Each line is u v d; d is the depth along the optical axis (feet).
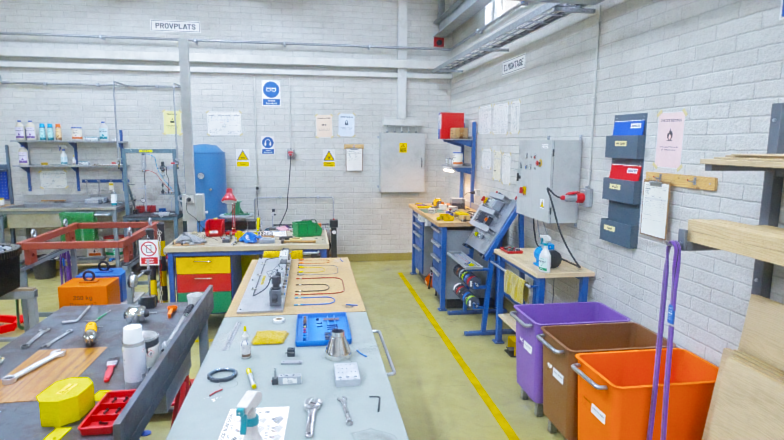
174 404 9.571
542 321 11.544
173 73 22.169
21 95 21.401
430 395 11.618
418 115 24.035
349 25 22.992
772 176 7.223
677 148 9.321
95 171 22.252
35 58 21.285
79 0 21.228
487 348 14.299
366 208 24.287
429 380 12.349
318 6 22.678
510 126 17.036
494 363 13.331
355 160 23.754
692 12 8.914
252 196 23.410
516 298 12.440
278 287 8.367
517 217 16.572
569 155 12.510
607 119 11.498
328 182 23.842
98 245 14.322
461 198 20.431
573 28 12.909
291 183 23.592
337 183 23.912
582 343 10.262
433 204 21.752
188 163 16.478
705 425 7.661
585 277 12.053
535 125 15.155
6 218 20.796
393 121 23.506
